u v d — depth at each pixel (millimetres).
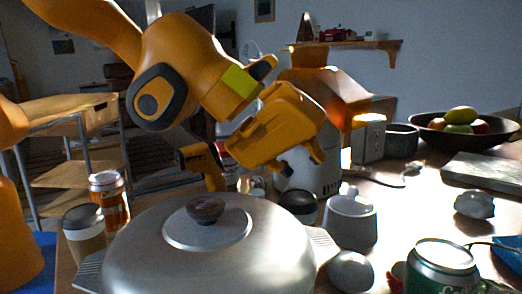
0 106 651
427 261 343
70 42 7567
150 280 310
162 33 460
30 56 7308
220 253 334
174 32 457
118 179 613
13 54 7167
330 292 468
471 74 1624
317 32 2542
